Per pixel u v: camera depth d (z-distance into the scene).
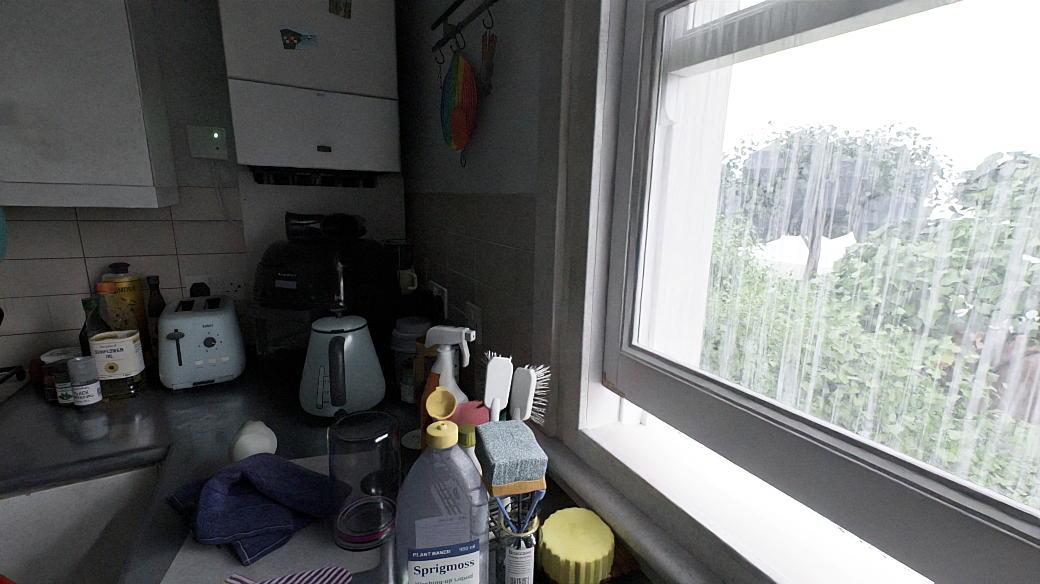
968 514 0.357
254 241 1.329
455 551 0.501
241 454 0.782
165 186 1.157
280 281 1.114
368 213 1.467
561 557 0.571
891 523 0.401
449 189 1.206
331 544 0.653
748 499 0.614
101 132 0.989
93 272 1.270
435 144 1.275
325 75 1.167
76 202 0.994
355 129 1.225
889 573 0.507
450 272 1.230
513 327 0.924
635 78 0.626
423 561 0.496
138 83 1.010
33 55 0.922
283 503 0.678
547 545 0.591
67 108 0.958
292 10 1.108
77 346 1.285
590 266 0.691
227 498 0.674
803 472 0.465
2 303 1.198
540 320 0.798
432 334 0.814
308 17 1.126
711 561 0.529
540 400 0.680
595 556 0.574
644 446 0.710
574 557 0.570
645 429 0.793
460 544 0.501
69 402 1.043
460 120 1.001
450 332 0.798
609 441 0.722
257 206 1.316
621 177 0.666
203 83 1.310
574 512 0.650
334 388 0.917
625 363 0.693
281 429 0.966
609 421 0.779
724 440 0.546
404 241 1.541
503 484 0.508
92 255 1.262
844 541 0.554
